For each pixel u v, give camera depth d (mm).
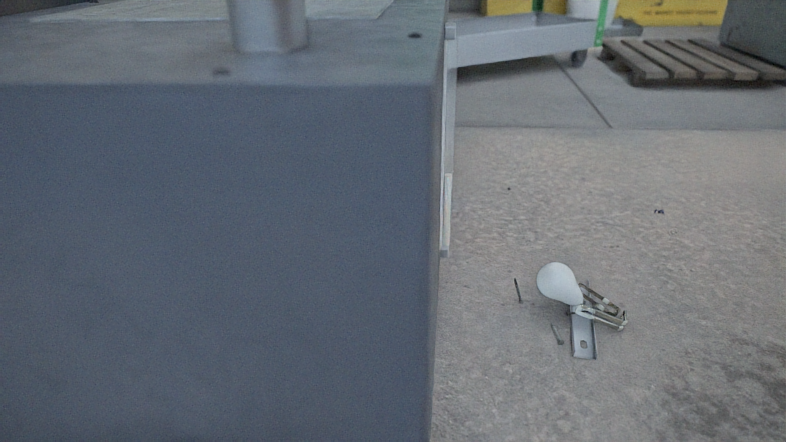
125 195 290
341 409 362
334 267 301
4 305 342
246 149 268
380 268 298
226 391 364
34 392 384
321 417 368
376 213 280
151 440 400
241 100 255
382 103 249
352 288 307
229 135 265
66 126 272
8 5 615
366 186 273
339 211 282
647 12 2658
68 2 710
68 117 269
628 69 1791
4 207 302
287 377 351
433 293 380
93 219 300
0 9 604
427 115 252
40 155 282
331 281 306
